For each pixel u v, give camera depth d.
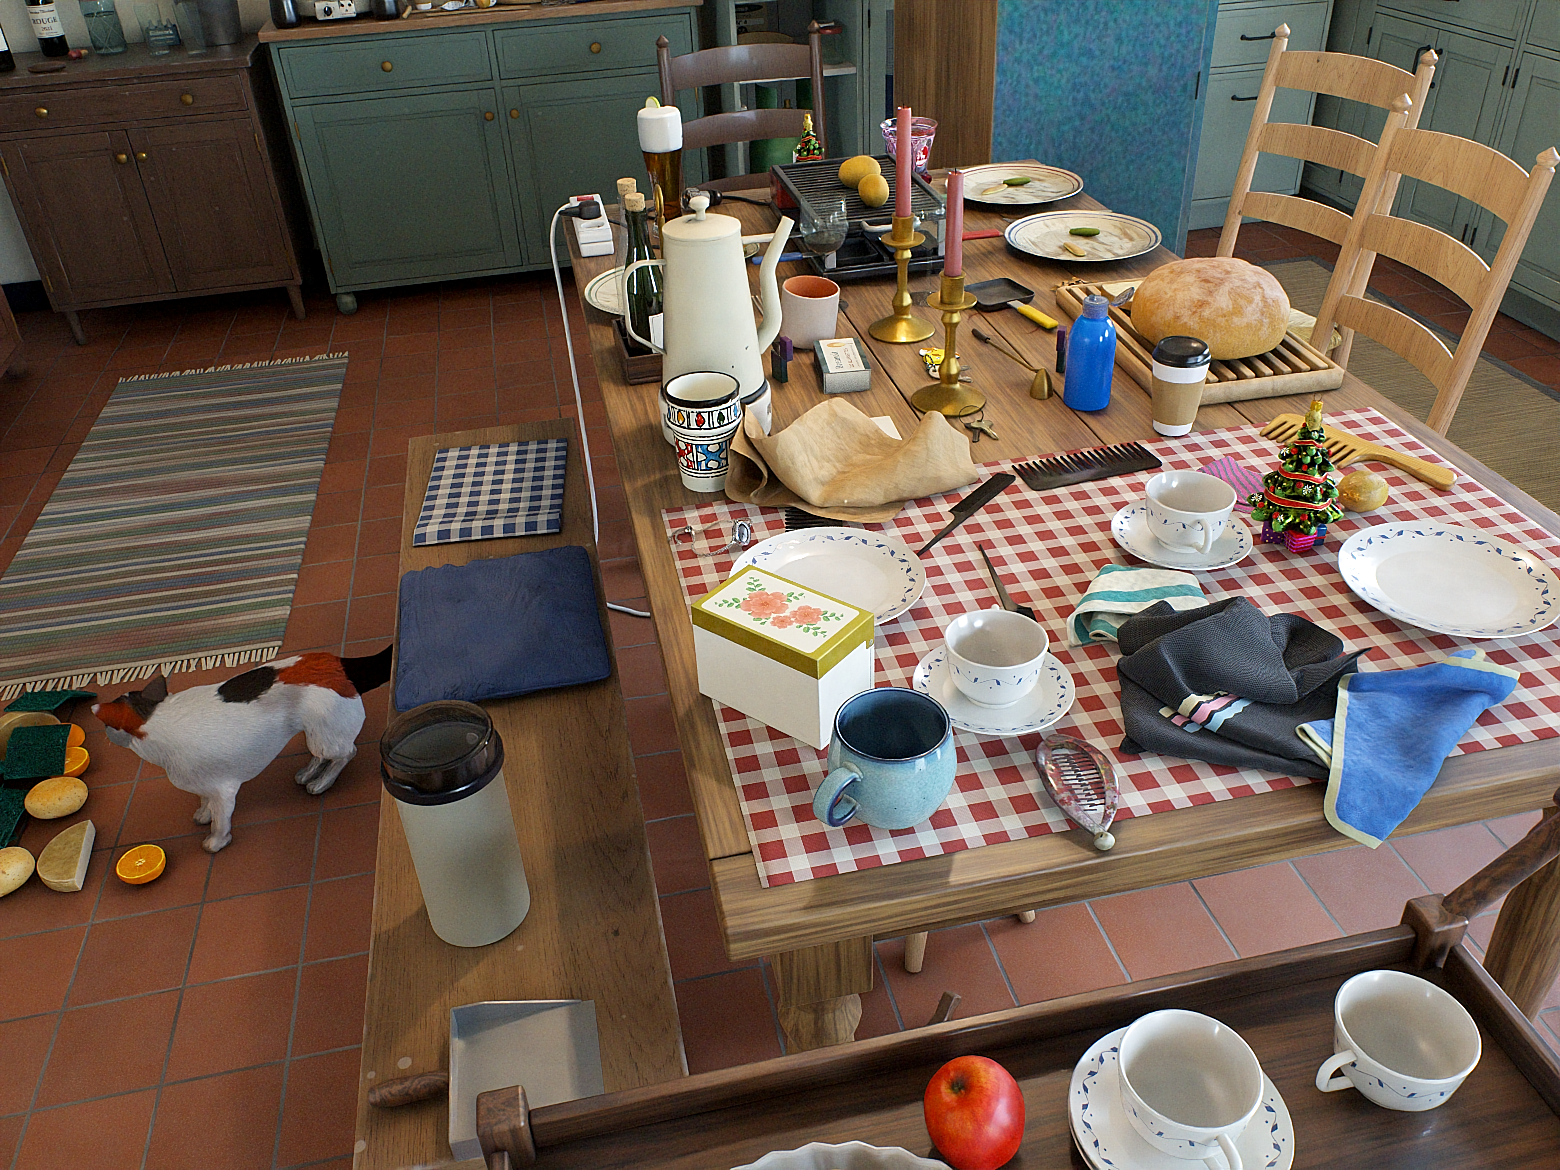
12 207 4.051
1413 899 0.929
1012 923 1.847
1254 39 3.959
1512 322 3.576
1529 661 1.113
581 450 3.181
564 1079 1.146
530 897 1.336
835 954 1.045
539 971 1.254
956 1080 0.808
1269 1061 0.872
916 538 1.334
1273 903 1.856
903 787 0.922
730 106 3.861
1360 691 1.080
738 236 1.420
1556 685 1.084
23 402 3.595
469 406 3.432
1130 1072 0.825
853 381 1.638
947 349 1.563
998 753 1.045
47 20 3.663
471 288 4.210
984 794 1.005
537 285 4.204
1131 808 0.984
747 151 4.417
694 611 1.079
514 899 1.282
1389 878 1.885
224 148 3.709
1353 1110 0.839
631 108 3.886
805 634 1.034
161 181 3.725
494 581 1.796
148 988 1.822
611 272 2.009
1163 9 2.507
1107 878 0.956
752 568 1.122
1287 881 1.890
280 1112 1.642
